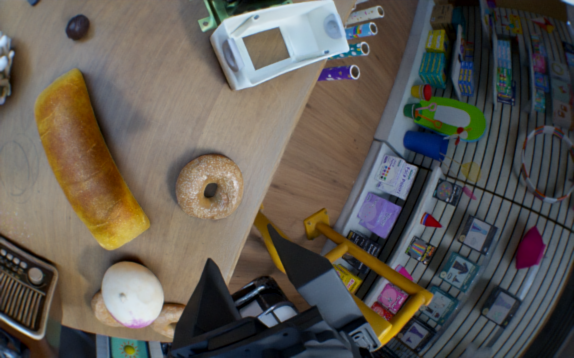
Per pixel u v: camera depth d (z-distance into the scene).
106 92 0.161
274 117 0.288
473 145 1.497
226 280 0.332
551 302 0.533
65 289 0.167
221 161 0.244
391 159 1.721
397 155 1.999
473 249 1.211
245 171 0.291
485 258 1.193
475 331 1.010
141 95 0.186
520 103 1.114
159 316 0.253
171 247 0.262
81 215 0.145
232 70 0.190
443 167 1.705
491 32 1.171
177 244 0.266
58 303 0.134
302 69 0.284
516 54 1.077
